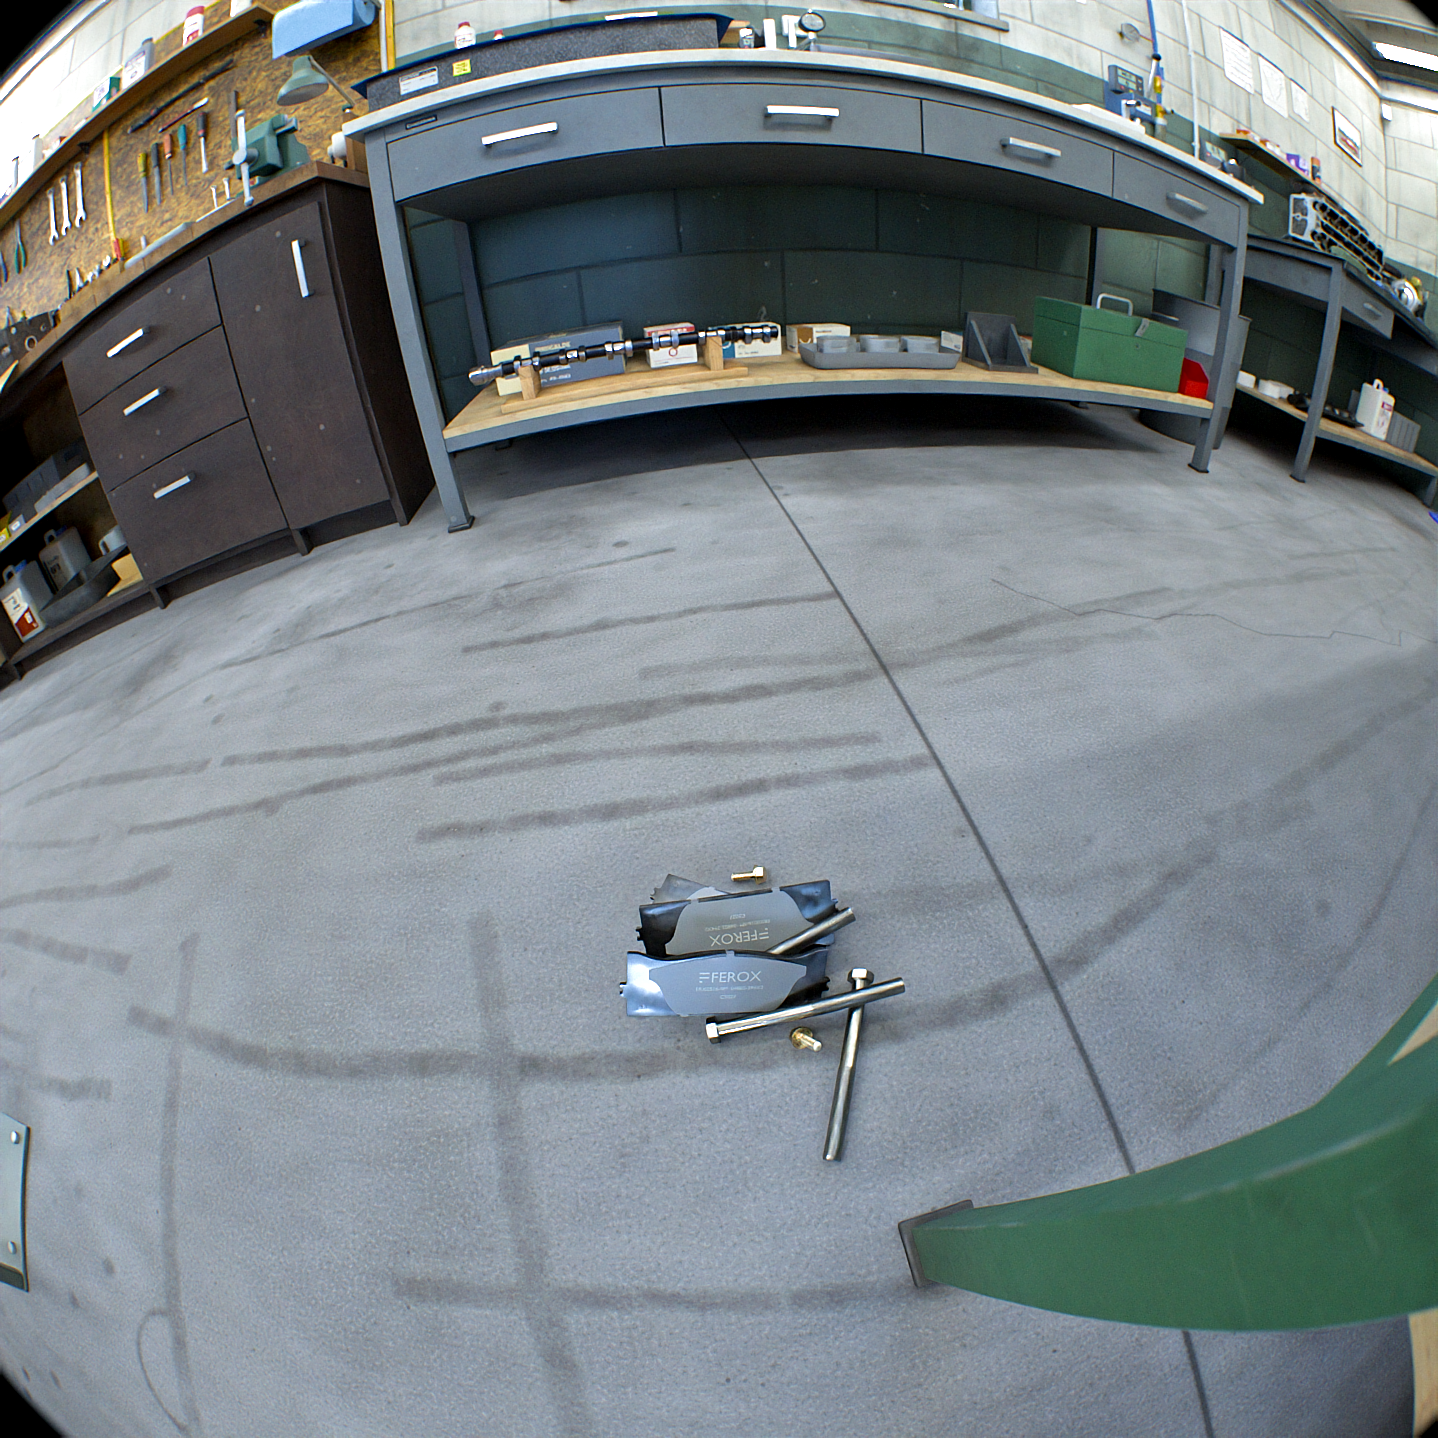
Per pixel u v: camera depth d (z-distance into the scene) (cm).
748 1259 29.1
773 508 108.8
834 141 74.4
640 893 51.3
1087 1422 15.1
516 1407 19.4
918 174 97.3
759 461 129.6
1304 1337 12.3
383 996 43.5
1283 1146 6.2
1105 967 42.0
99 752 71.0
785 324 157.9
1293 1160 5.1
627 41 55.6
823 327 125.8
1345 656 70.0
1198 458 132.4
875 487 115.3
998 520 103.0
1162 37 72.9
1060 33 83.1
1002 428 151.0
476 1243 29.0
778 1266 28.6
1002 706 66.0
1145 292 154.8
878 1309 25.6
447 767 63.9
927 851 52.6
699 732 65.8
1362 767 52.7
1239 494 123.5
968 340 118.3
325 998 42.9
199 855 54.5
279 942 46.8
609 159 75.5
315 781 63.2
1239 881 45.4
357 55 66.2
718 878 52.1
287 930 47.9
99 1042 34.0
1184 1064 34.4
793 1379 22.2
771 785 59.7
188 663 89.3
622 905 50.5
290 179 59.1
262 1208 27.3
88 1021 35.3
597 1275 28.1
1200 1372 14.8
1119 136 69.3
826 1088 38.0
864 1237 29.6
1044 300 115.6
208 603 109.6
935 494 112.2
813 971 42.0
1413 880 39.2
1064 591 84.1
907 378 110.6
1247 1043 33.9
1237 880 45.5
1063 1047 37.8
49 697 90.7
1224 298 99.3
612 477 128.5
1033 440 143.3
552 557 100.2
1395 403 162.2
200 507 100.1
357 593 99.3
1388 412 134.9
